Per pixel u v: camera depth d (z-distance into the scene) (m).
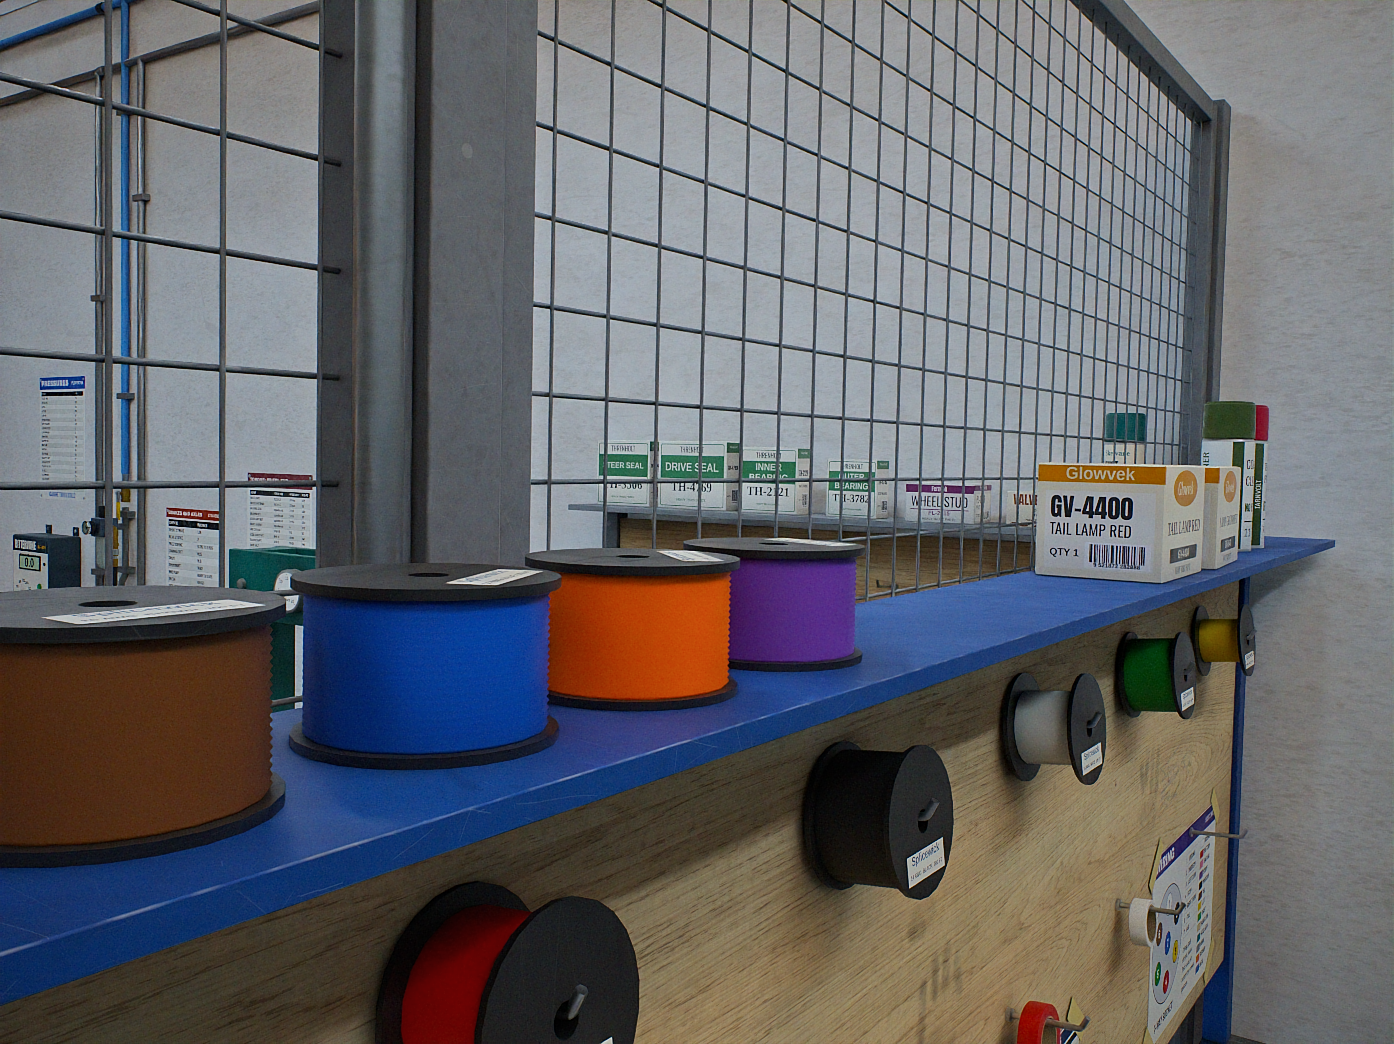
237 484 0.537
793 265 2.477
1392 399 1.873
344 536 0.581
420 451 0.598
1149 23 2.065
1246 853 2.010
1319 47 1.918
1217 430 1.578
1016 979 1.163
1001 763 1.105
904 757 0.788
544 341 2.871
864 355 2.390
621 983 0.540
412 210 0.591
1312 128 1.927
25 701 0.312
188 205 3.685
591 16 2.765
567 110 2.813
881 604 0.916
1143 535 1.126
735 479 0.868
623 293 2.732
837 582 0.633
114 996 0.416
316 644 0.429
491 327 0.626
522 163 0.653
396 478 0.552
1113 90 2.102
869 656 0.673
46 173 4.159
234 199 3.552
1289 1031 1.979
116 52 3.891
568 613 0.526
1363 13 1.882
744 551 0.618
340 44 0.574
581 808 0.617
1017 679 1.115
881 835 0.770
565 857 0.609
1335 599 1.925
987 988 1.100
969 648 0.709
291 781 0.396
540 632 0.450
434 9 0.586
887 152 2.351
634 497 2.581
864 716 0.874
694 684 0.531
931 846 0.809
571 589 0.524
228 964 0.452
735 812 0.737
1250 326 1.986
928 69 2.298
